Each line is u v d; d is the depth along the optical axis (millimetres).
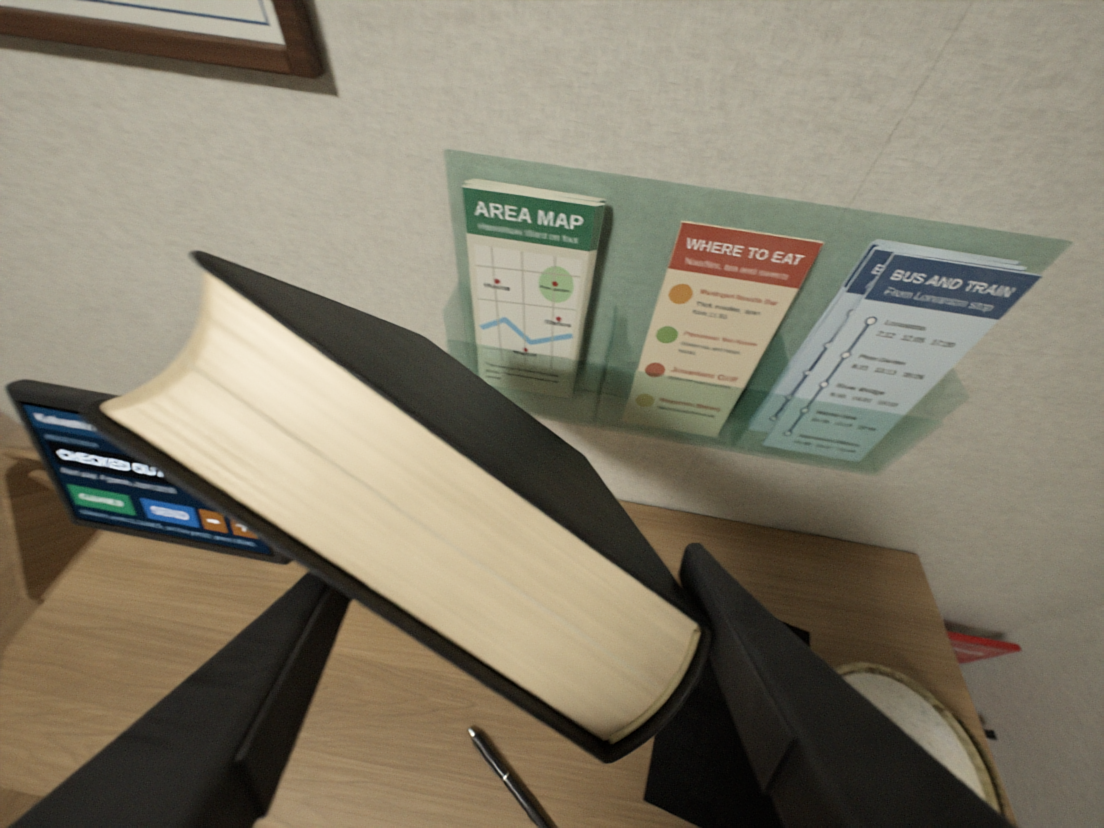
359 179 348
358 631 531
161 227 415
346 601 117
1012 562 630
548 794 451
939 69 245
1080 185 275
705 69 261
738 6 238
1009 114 254
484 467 102
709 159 297
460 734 476
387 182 346
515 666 113
